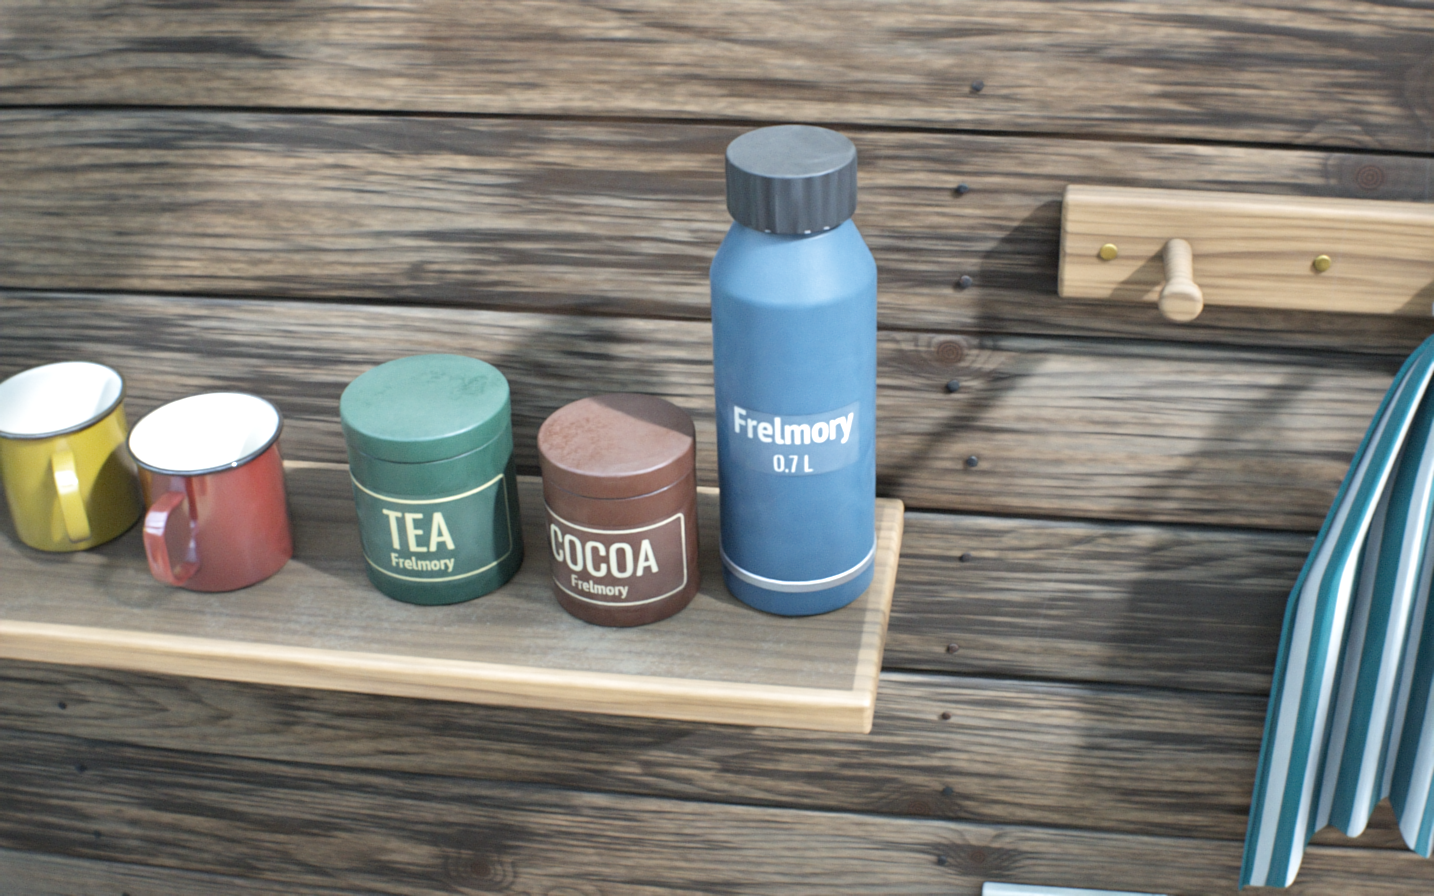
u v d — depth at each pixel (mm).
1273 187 1022
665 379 1140
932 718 1238
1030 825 1279
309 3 1051
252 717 1329
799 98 1037
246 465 1056
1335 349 1066
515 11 1036
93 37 1081
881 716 1243
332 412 1188
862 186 1059
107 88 1096
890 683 1229
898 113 1033
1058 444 1123
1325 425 1090
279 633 1057
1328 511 1118
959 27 1004
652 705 1017
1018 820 1272
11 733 1381
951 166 1045
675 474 1018
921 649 1211
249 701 1322
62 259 1162
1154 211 1017
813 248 957
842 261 965
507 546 1080
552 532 1045
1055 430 1118
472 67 1057
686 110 1051
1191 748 1220
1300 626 1111
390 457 1025
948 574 1179
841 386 989
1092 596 1172
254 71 1077
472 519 1052
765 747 1271
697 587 1073
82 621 1070
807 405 987
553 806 1329
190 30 1070
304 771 1349
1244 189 1026
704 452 1162
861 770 1269
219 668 1052
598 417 1048
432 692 1036
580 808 1326
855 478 1024
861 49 1018
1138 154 1025
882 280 1086
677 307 1115
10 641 1068
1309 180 1017
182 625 1065
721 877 1339
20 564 1117
